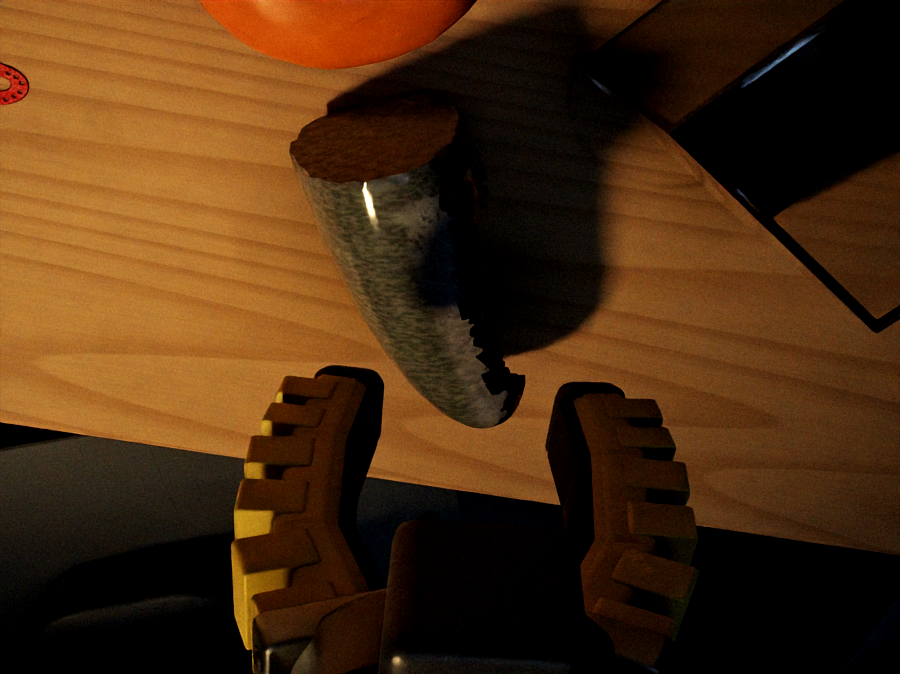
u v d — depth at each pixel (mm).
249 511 193
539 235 314
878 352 350
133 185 292
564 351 335
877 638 1122
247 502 194
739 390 351
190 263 305
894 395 360
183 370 323
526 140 298
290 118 287
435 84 287
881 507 385
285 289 313
